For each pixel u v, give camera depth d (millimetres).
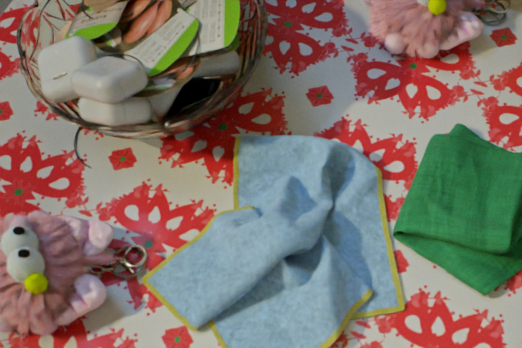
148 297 626
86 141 688
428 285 628
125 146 685
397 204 658
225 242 628
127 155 681
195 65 618
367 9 745
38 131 692
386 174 670
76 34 642
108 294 628
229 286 606
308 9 745
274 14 743
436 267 634
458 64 717
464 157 656
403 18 689
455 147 661
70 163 679
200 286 614
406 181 667
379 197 657
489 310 618
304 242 606
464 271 620
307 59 721
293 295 616
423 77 711
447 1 696
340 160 661
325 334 597
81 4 652
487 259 626
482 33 731
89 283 604
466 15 709
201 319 607
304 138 656
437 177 644
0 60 725
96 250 620
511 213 624
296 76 714
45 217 607
